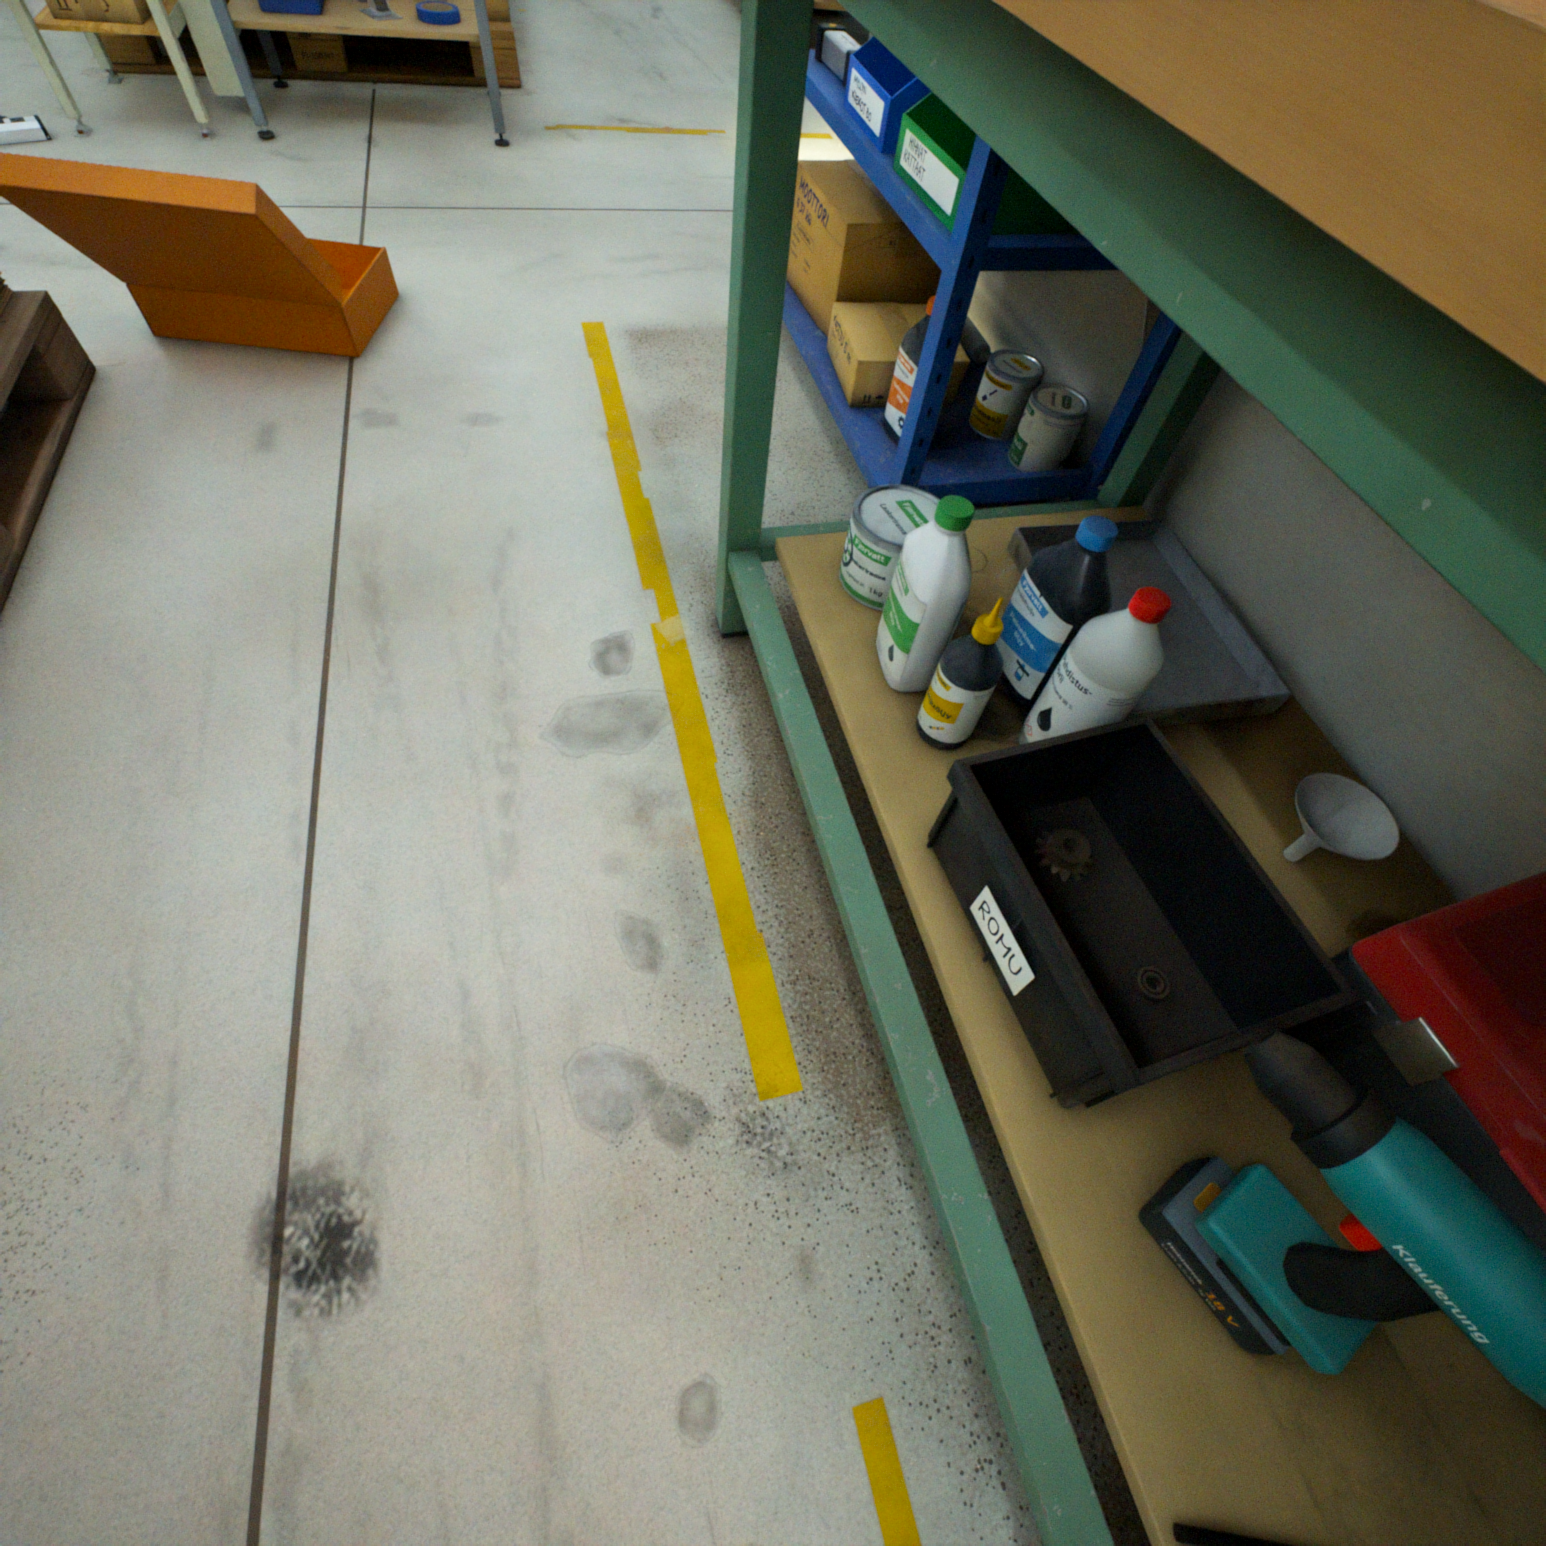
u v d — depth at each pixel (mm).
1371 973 638
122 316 1578
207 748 1023
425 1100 809
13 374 1227
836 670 947
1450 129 156
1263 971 687
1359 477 217
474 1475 650
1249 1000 709
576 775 1057
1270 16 188
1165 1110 685
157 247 1331
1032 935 645
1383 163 169
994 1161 831
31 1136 756
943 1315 747
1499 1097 565
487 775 1043
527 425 1504
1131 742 785
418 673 1130
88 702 1045
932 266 1492
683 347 1730
